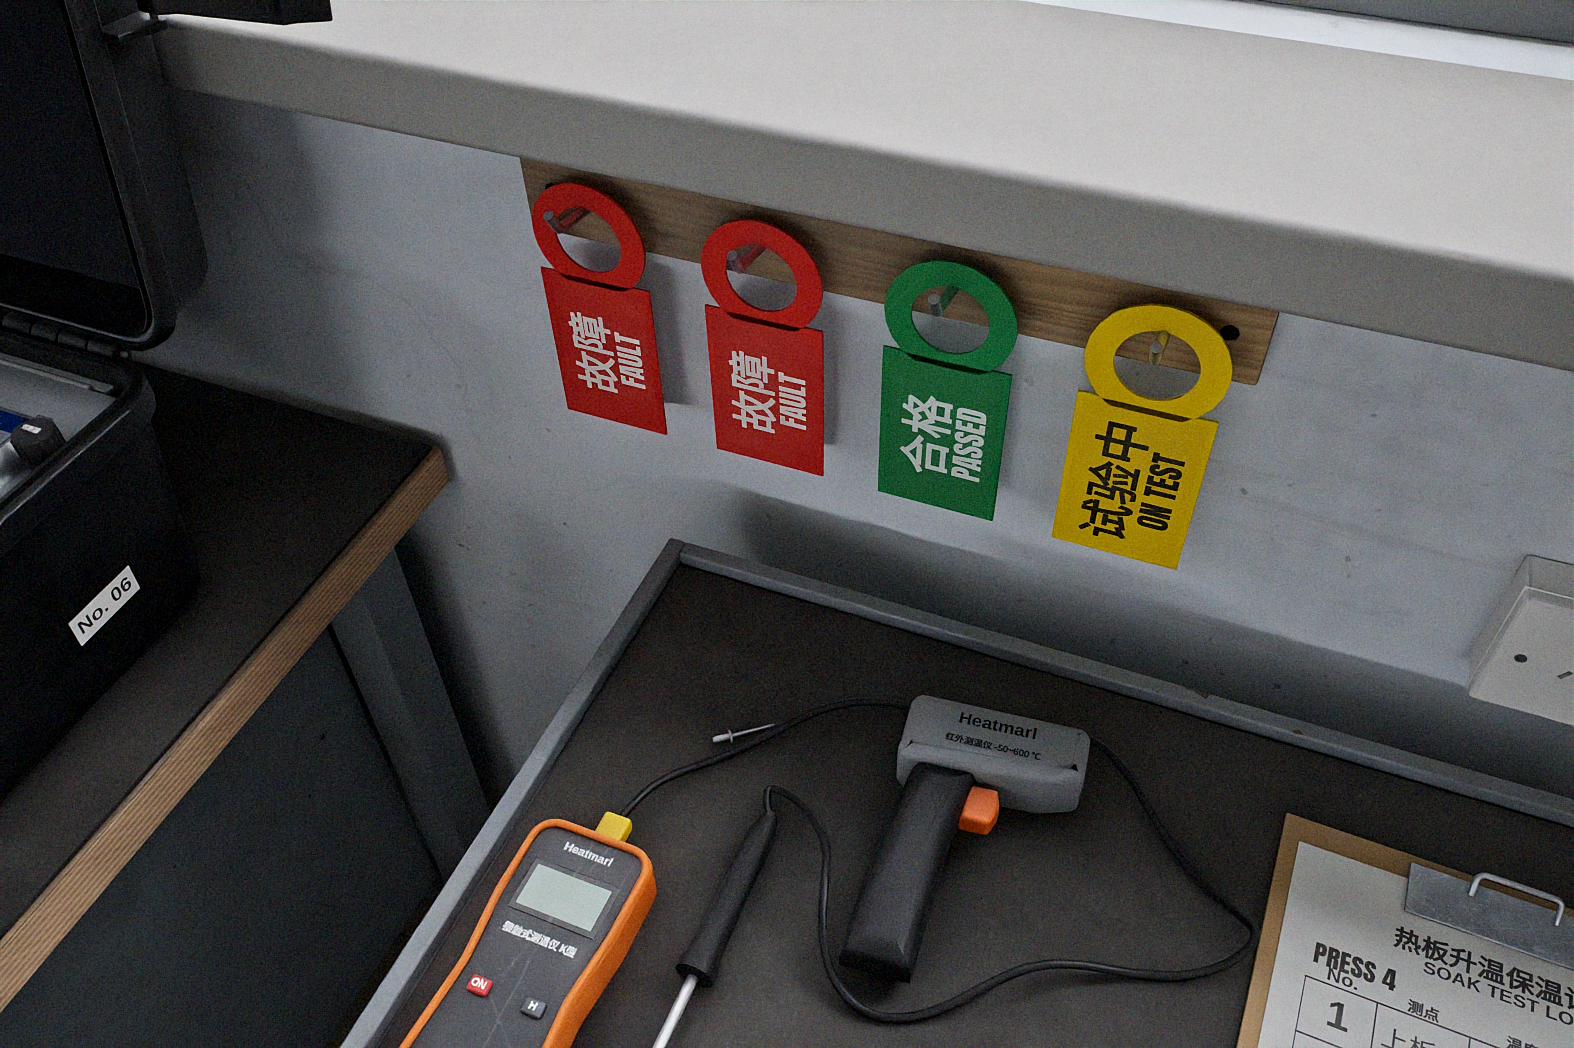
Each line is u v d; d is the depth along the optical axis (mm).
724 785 726
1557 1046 608
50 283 809
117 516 764
